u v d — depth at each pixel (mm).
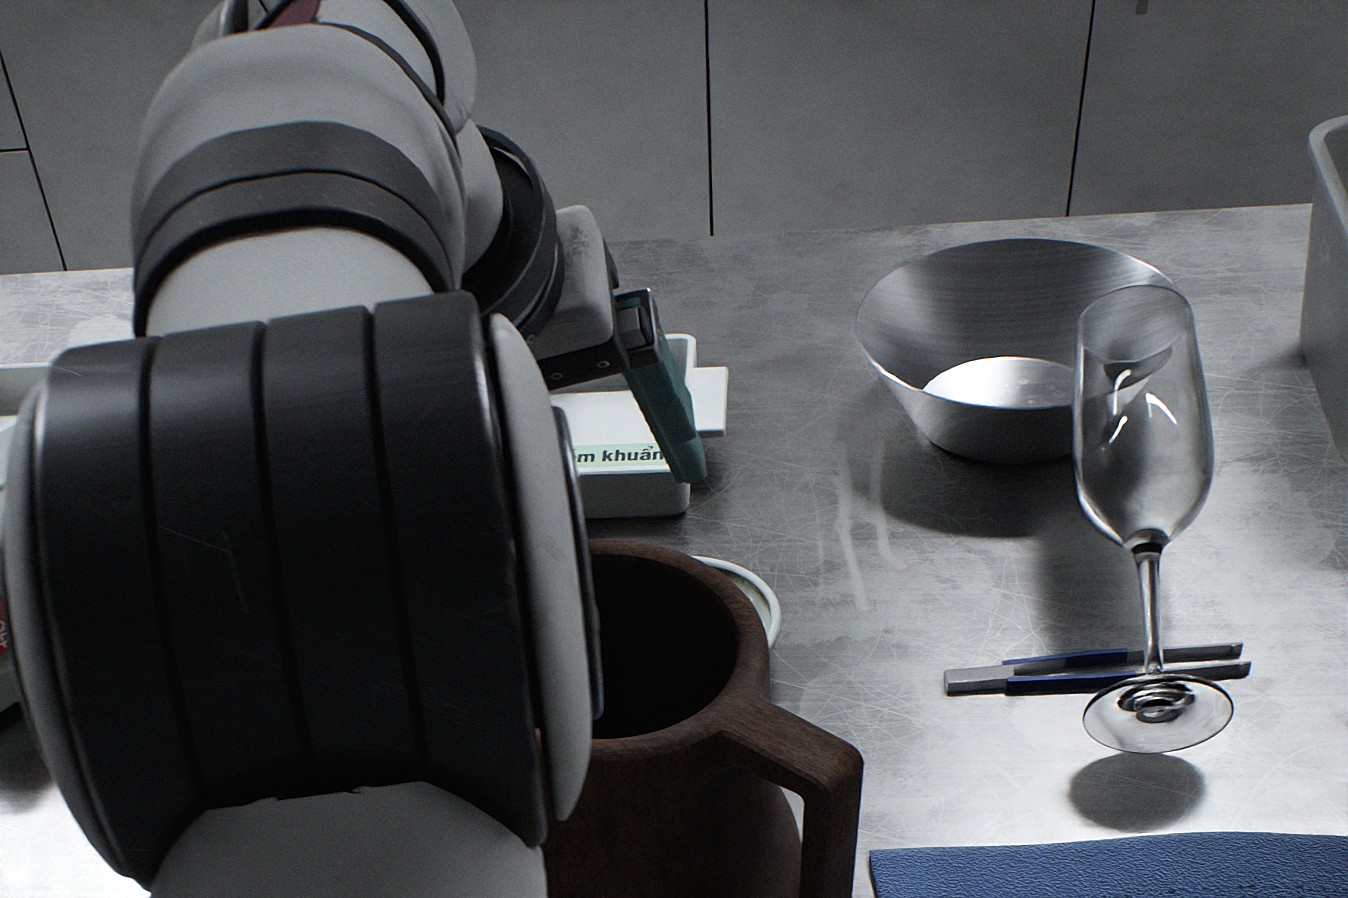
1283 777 753
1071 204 2265
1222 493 885
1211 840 727
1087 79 2152
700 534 914
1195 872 717
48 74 2304
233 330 220
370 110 270
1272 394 936
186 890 217
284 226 249
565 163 2306
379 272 245
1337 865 710
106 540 203
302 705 207
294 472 203
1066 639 827
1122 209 2262
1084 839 743
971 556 876
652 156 2286
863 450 946
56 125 2353
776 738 559
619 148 2283
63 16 2247
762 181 2292
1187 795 752
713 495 935
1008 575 863
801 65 2181
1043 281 966
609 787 568
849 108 2212
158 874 221
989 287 973
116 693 206
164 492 204
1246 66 2119
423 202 263
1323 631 810
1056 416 865
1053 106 2180
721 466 952
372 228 250
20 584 208
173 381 211
